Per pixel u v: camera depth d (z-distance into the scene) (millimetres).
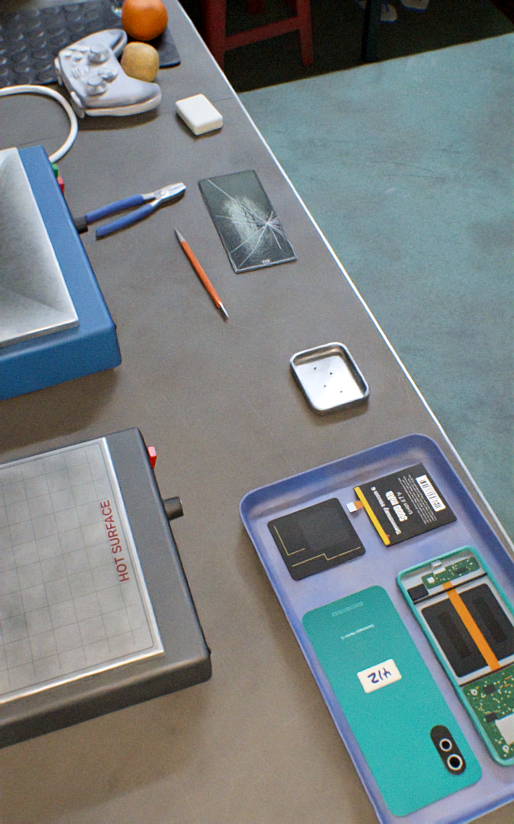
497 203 2142
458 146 2281
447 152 2265
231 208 956
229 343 840
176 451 764
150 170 1001
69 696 580
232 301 874
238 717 624
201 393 803
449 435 1720
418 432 775
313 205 2142
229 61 2531
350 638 654
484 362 1833
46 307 767
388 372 817
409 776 594
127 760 607
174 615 614
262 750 610
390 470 747
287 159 2252
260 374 816
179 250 920
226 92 1094
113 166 1006
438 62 2520
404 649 649
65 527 645
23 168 887
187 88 1100
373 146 2283
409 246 2050
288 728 619
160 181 989
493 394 1782
